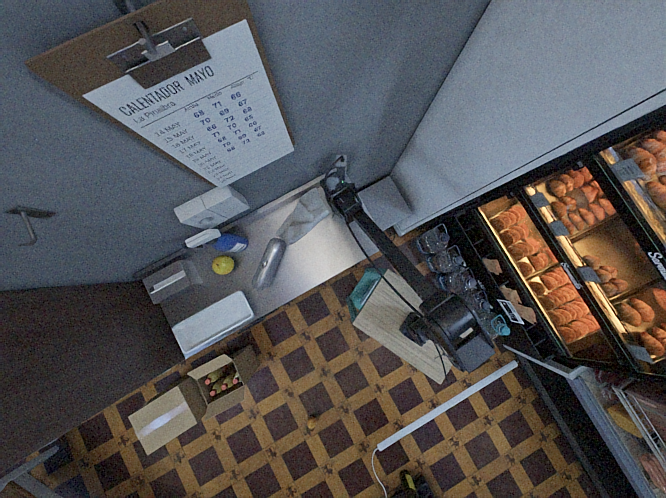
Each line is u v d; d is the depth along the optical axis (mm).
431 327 446
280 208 885
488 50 514
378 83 526
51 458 1551
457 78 621
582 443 1410
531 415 1620
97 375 601
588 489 1575
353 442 1587
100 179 384
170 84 283
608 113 391
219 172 488
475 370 1646
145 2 226
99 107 267
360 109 584
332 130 607
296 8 299
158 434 1258
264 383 1618
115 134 329
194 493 1541
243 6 250
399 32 422
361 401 1614
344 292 1691
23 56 218
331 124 580
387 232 1741
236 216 795
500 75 518
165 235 666
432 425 1604
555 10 387
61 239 466
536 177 947
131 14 213
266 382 1619
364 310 951
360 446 1584
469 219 1344
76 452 1557
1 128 258
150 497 1535
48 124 277
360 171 1030
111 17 224
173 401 1276
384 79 523
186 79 287
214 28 255
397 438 1583
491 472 1578
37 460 1444
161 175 445
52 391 510
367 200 1273
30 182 330
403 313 952
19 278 511
